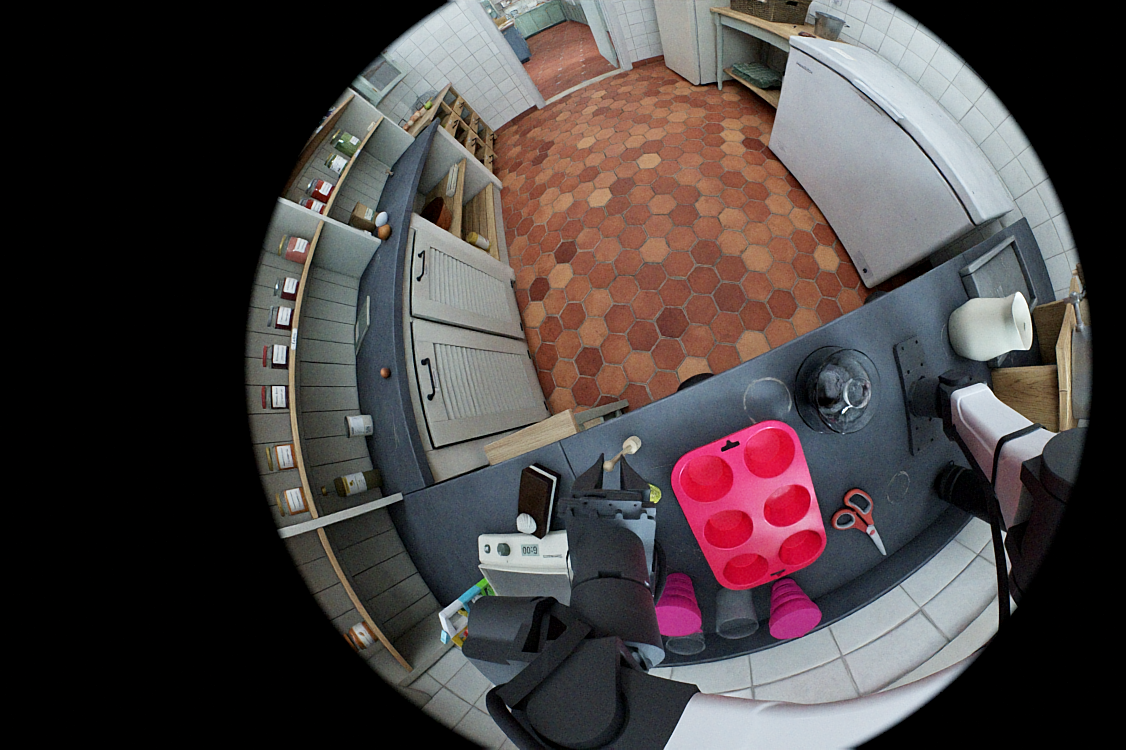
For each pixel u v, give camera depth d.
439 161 0.878
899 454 0.294
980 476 0.087
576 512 0.174
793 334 1.149
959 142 0.259
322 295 0.343
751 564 0.313
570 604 0.104
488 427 0.768
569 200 1.351
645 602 0.110
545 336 1.312
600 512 0.178
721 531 0.323
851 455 0.308
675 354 1.217
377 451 0.465
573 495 0.186
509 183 1.451
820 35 0.381
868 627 0.175
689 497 0.298
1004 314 0.146
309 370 0.275
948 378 0.198
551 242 1.345
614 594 0.106
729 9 0.473
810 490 0.278
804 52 0.417
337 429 0.364
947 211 0.399
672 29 0.797
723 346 1.190
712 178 1.239
